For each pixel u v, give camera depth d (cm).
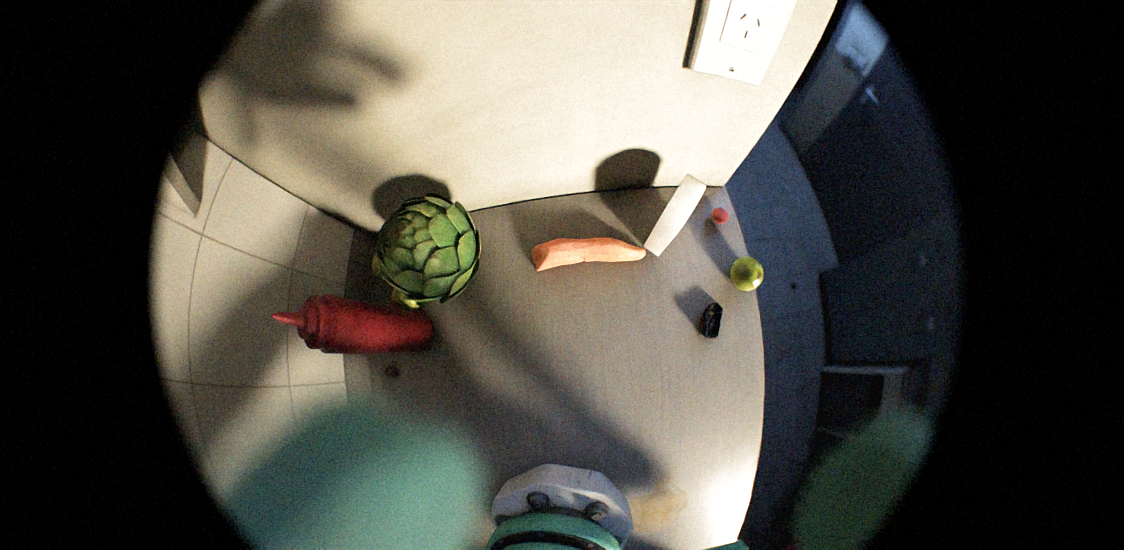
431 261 17.1
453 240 18.9
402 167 20.5
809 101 77.1
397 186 23.3
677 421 22.5
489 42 10.0
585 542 12.0
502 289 28.7
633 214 28.7
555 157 23.4
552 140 20.8
